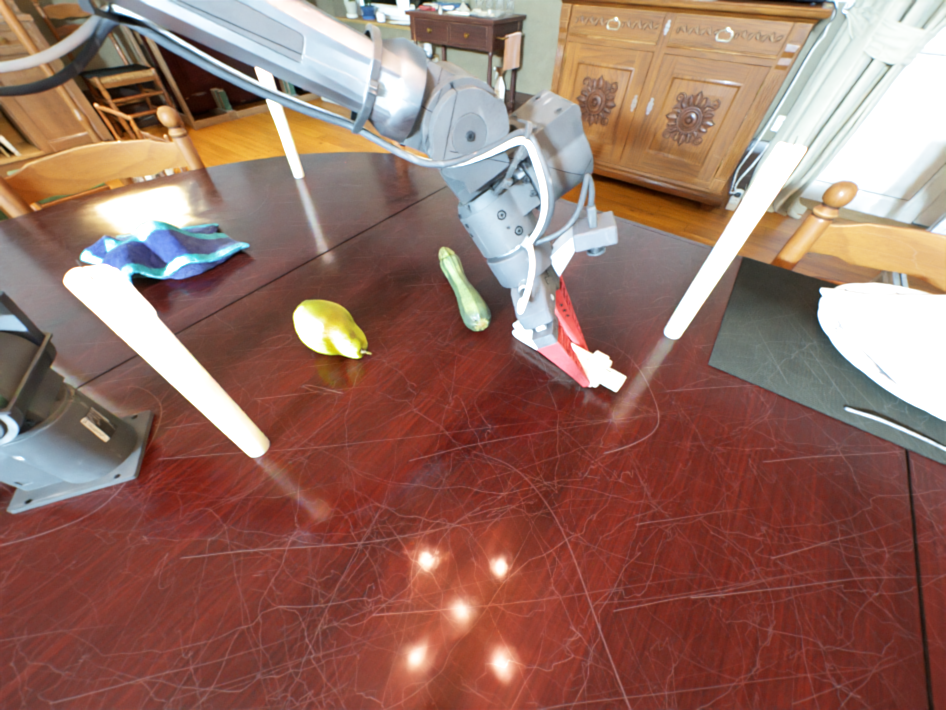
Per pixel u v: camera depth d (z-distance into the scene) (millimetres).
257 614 274
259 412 393
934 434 384
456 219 683
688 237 2094
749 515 328
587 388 421
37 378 283
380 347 460
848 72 1813
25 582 286
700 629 272
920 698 248
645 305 522
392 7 3511
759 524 323
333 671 253
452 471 352
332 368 436
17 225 646
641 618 276
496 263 325
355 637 266
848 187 555
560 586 289
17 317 271
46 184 731
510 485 343
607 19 2011
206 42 173
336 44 186
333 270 569
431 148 234
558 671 255
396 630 269
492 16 2417
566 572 295
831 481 350
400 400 406
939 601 286
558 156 279
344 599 281
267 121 3389
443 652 261
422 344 465
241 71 3420
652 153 2274
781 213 2289
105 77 2621
